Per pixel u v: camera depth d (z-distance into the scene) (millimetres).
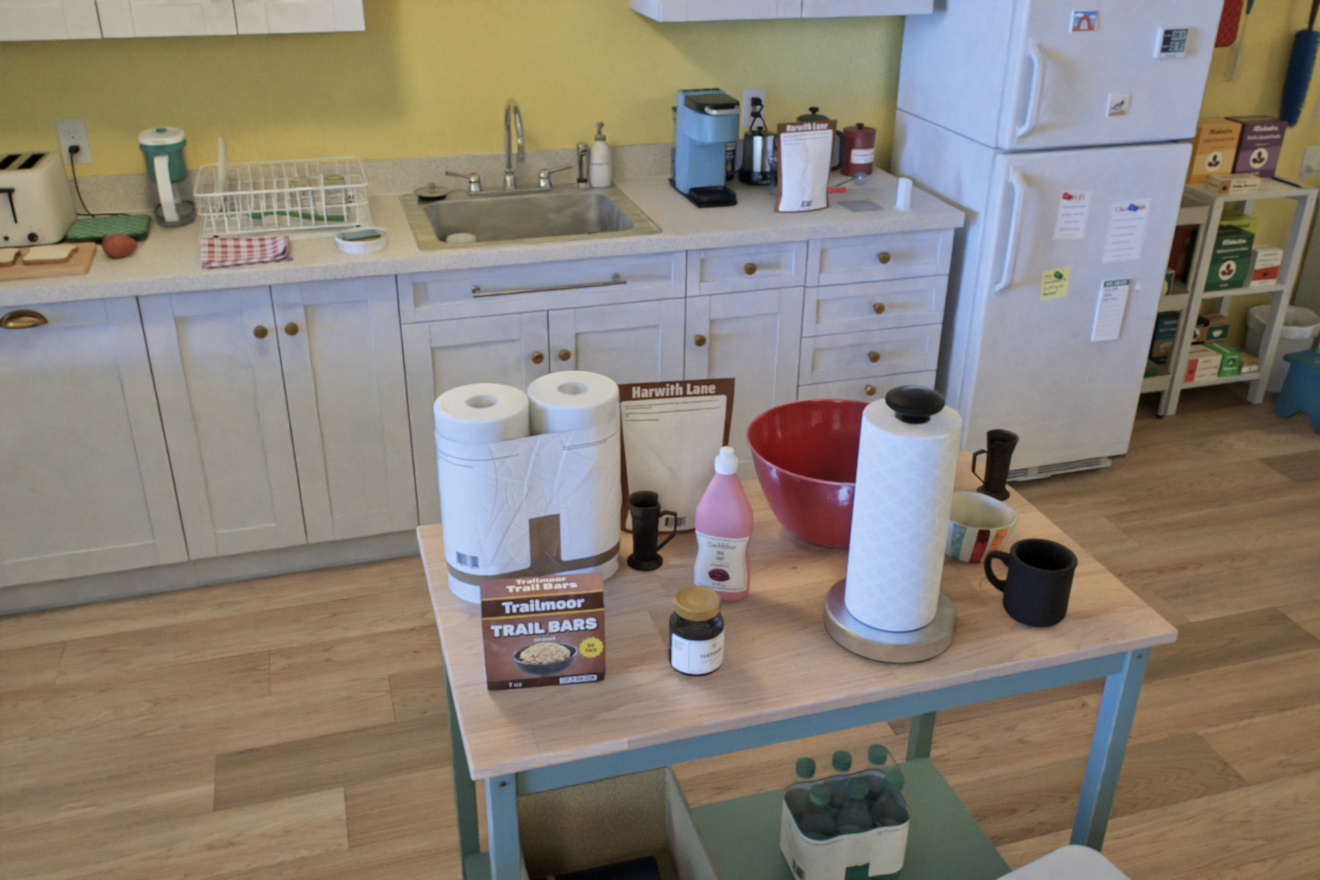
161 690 2796
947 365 3568
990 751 2635
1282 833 2423
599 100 3453
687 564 1700
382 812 2450
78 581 3084
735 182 3536
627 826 2001
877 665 1494
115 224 2982
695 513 1754
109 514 2970
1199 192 3932
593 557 1627
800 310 3288
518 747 1351
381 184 3357
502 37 3296
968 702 1547
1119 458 3747
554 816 1942
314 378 2973
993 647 1530
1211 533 3491
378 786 2517
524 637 1411
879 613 1497
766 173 3486
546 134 3451
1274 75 4101
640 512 1641
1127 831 2423
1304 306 4511
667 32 3424
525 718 1396
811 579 1668
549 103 3414
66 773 2544
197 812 2445
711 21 3447
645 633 1550
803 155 3175
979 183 3278
